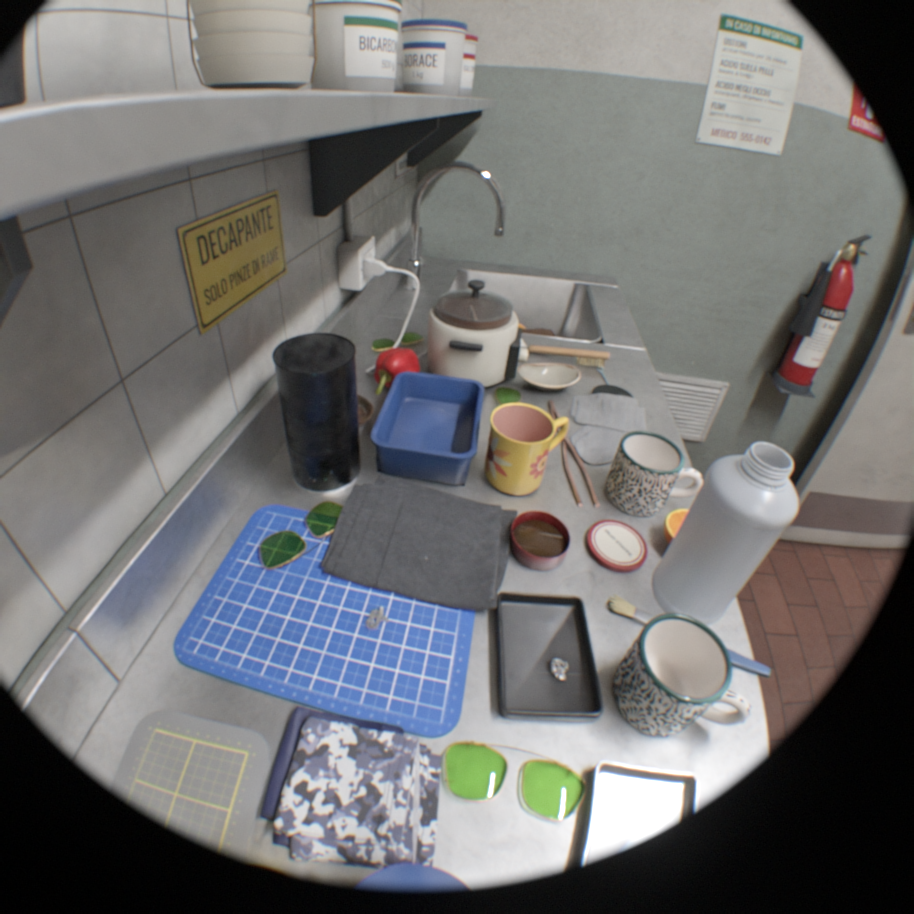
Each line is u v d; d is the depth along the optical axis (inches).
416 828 12.03
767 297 52.77
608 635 17.98
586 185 51.67
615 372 36.04
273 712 15.17
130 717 14.36
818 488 56.17
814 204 46.11
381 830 11.74
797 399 58.30
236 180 20.38
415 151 48.11
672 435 29.38
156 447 17.78
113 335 14.88
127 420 16.04
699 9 39.81
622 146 48.63
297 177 26.01
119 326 15.09
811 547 60.73
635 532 22.19
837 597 52.93
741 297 53.62
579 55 45.02
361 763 13.41
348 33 16.29
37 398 12.26
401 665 16.81
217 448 21.44
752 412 60.97
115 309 14.80
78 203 12.64
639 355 38.56
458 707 15.51
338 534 21.62
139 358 16.26
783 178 45.78
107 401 14.99
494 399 32.37
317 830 11.58
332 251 32.78
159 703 14.98
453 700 15.73
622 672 15.44
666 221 51.50
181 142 4.99
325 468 23.30
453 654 17.23
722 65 41.86
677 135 46.63
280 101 6.89
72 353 13.32
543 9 43.51
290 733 14.18
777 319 53.76
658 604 19.14
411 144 25.34
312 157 26.95
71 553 13.94
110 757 12.94
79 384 13.74
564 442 28.23
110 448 15.36
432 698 15.78
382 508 23.24
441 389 30.29
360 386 33.28
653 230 52.38
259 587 19.39
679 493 23.41
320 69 17.33
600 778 13.29
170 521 17.92
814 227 47.31
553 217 54.40
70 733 12.58
